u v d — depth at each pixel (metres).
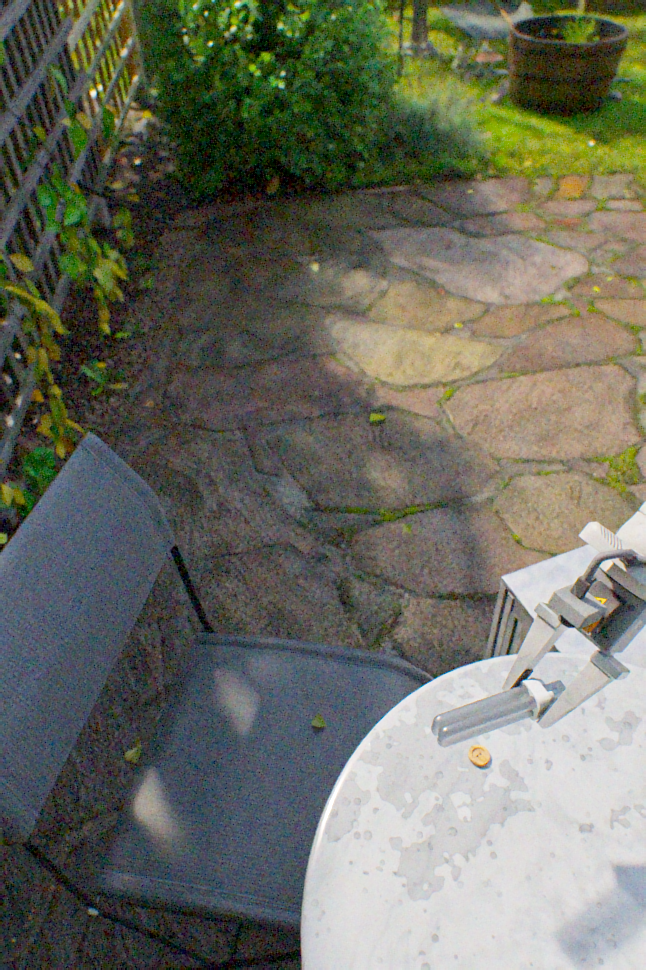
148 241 3.500
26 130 2.535
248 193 3.855
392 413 2.520
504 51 5.648
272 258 3.337
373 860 0.781
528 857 0.780
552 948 0.719
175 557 1.192
